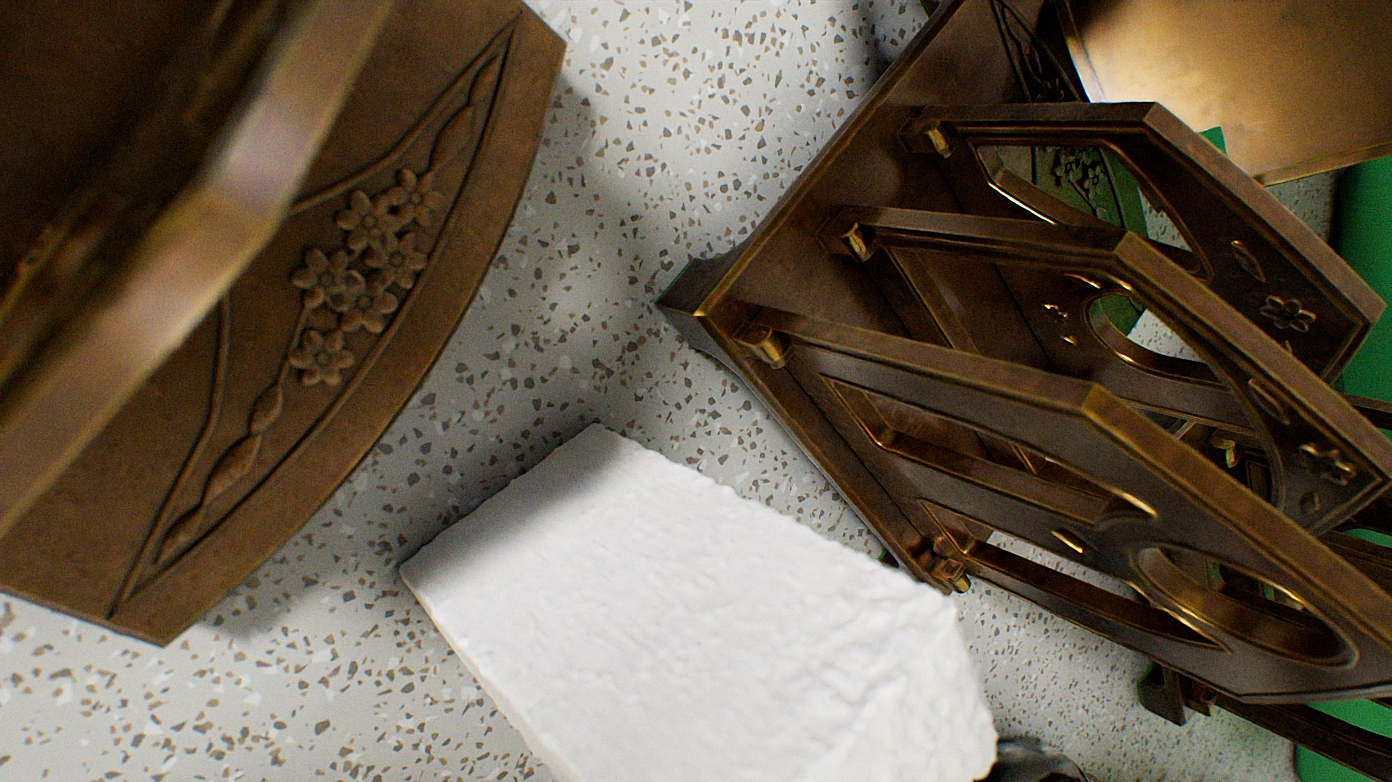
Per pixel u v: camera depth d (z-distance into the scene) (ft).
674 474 0.598
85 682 0.545
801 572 0.484
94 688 0.548
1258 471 1.066
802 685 0.424
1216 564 1.049
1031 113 0.650
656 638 0.484
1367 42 0.722
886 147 0.720
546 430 0.675
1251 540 0.469
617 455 0.642
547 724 0.463
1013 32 0.766
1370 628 0.464
